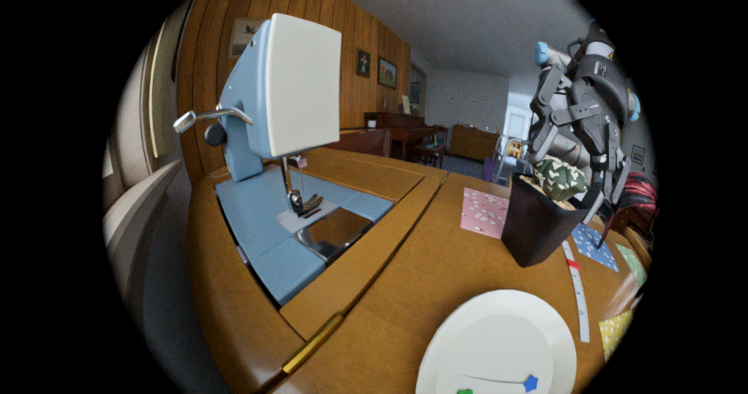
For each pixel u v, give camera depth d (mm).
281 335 64
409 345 67
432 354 53
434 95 3815
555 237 79
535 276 95
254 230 145
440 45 2017
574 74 76
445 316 82
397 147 2201
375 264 123
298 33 71
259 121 91
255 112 88
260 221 160
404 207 200
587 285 59
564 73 100
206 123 565
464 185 273
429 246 141
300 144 117
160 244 101
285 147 106
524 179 112
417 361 58
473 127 3376
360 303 92
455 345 61
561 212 65
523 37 872
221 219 152
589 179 163
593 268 70
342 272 114
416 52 2525
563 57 113
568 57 102
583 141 66
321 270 122
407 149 2531
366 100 1849
